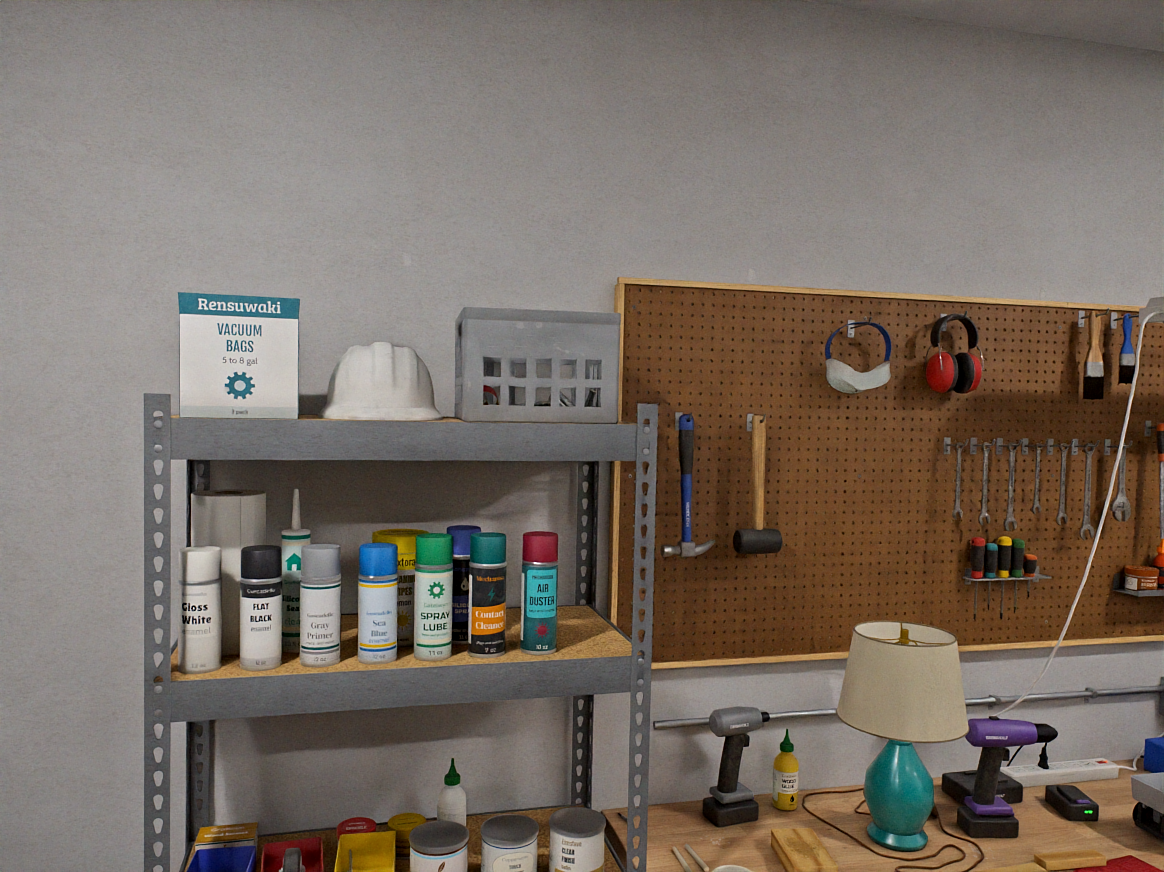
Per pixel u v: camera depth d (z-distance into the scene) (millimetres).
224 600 1583
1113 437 2391
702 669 2156
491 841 1642
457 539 1683
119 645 1828
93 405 1793
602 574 2079
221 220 1834
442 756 2008
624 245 2051
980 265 2289
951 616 2294
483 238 1969
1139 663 2484
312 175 1873
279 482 1889
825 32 2147
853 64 2170
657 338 2056
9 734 1787
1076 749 2445
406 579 1659
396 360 1612
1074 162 2343
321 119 1872
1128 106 2376
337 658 1556
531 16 1970
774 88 2122
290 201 1865
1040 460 2343
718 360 2097
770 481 2147
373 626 1552
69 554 1796
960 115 2251
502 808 2049
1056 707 2422
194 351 1457
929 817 2105
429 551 1574
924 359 2235
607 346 1624
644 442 1619
